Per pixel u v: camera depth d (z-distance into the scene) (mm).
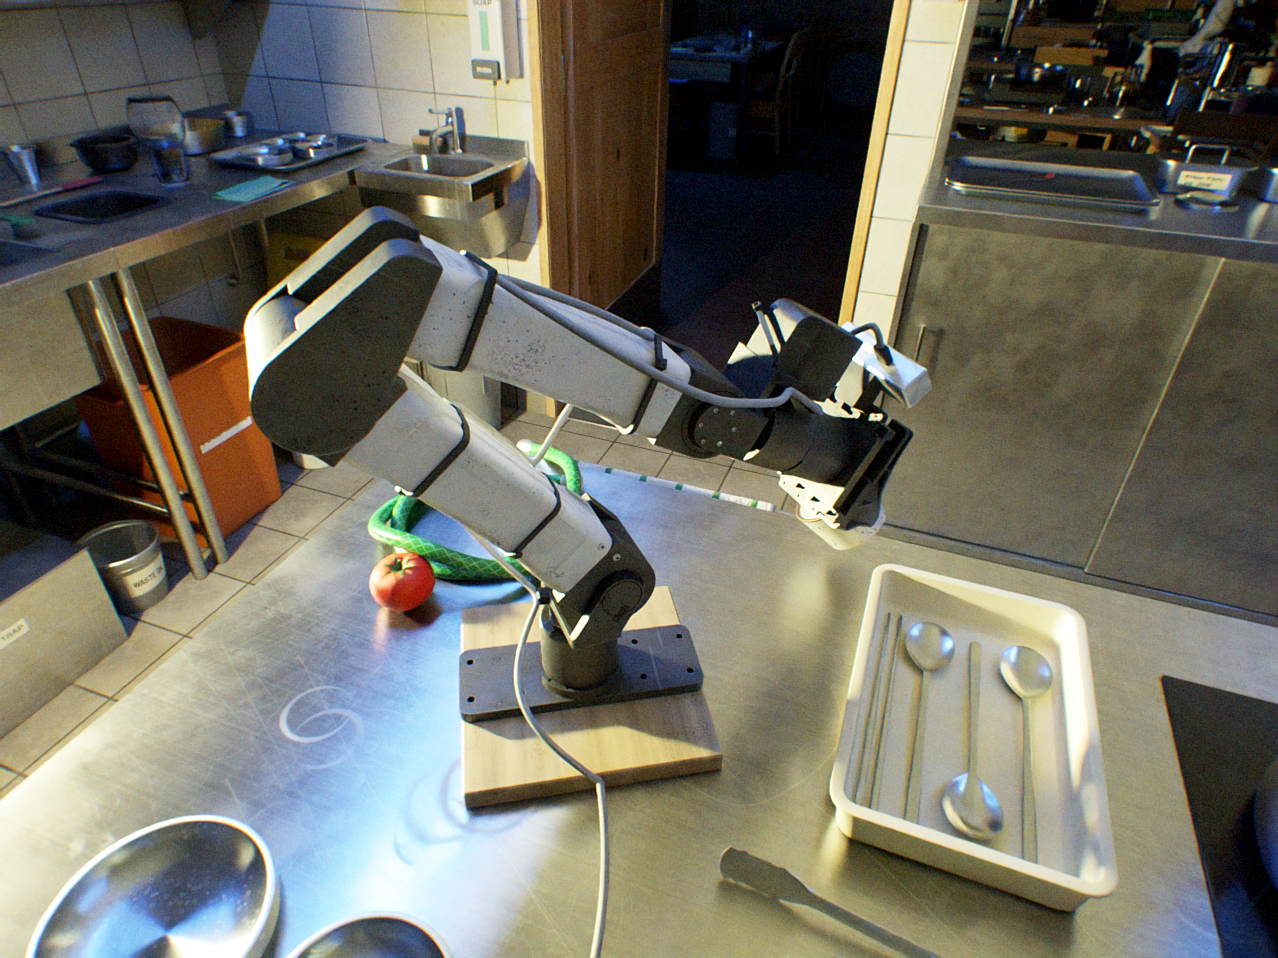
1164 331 1597
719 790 604
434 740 636
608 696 642
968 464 1891
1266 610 1801
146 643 1860
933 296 1720
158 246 1684
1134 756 638
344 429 424
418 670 696
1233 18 6956
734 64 5734
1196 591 1836
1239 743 646
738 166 5942
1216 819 589
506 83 2231
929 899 539
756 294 3786
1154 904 540
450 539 848
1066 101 4182
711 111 5961
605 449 2607
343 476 2446
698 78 5735
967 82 7514
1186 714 669
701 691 660
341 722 649
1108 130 3804
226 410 2071
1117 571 1879
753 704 673
